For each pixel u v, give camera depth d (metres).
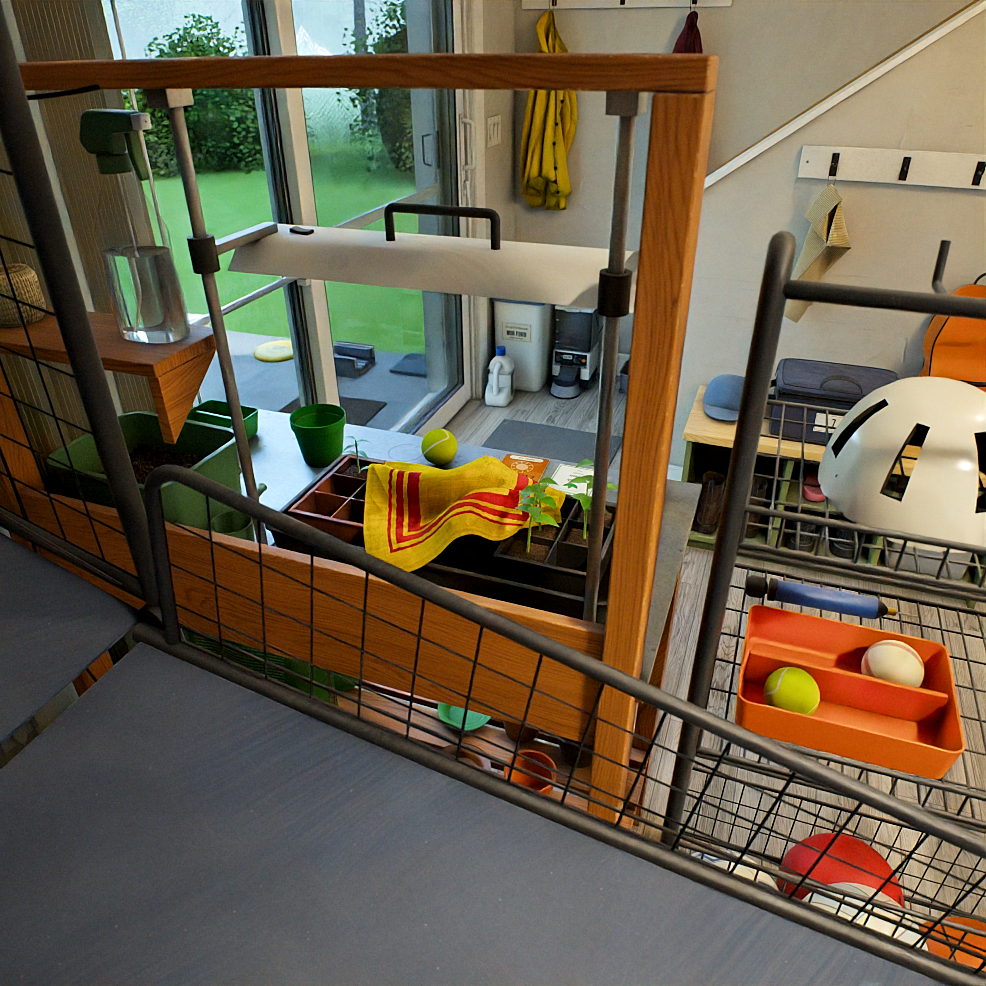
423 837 0.719
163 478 0.710
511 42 3.237
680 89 0.557
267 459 1.407
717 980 0.647
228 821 0.704
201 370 0.970
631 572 0.789
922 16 2.728
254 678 0.832
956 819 0.808
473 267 0.870
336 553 0.675
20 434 1.137
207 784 0.731
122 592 1.177
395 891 0.673
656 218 0.605
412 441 1.460
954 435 0.725
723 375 2.446
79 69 0.729
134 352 0.925
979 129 2.014
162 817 0.698
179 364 0.931
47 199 0.651
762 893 0.708
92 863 0.654
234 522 1.174
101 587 1.192
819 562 0.714
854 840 1.353
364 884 0.675
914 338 2.340
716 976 0.650
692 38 2.948
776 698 0.911
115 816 0.691
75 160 1.222
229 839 0.690
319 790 0.744
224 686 0.829
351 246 0.923
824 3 2.816
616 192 0.680
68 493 1.184
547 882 0.700
